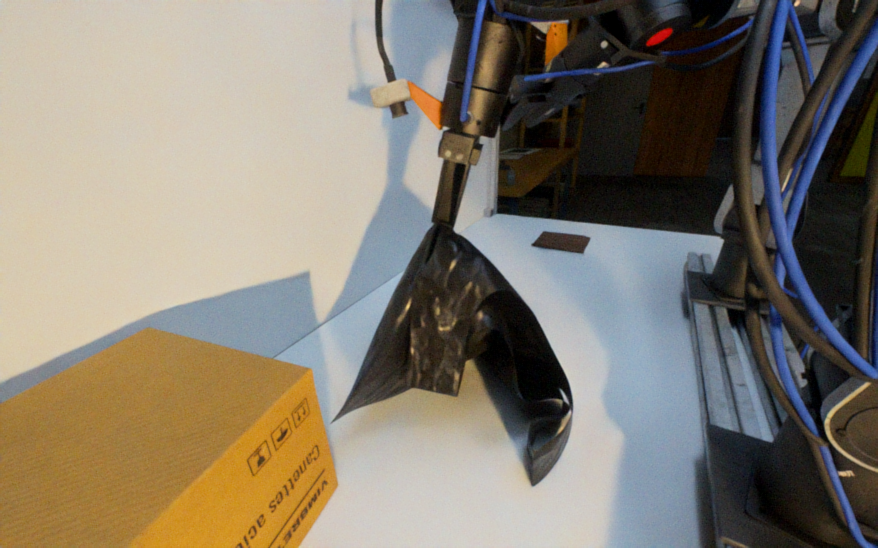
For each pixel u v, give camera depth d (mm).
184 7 397
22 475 229
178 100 408
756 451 344
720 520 293
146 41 374
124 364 329
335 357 584
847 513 249
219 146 456
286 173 548
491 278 363
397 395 501
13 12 296
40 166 325
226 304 503
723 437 364
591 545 322
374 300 752
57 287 350
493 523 343
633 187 5135
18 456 242
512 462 400
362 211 714
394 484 383
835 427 234
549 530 335
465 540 330
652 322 635
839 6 400
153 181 402
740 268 588
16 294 327
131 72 368
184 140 421
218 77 440
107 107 357
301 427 310
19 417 275
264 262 543
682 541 322
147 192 399
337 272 685
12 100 304
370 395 400
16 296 327
